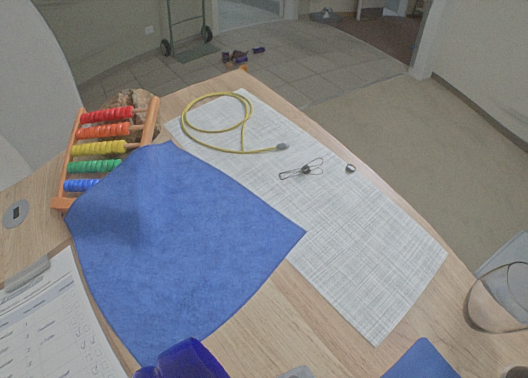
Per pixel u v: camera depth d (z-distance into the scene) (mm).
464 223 1304
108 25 1775
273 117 569
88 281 349
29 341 279
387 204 449
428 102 1999
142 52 2241
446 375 274
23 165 686
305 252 397
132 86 1998
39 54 552
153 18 2018
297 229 416
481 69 1780
